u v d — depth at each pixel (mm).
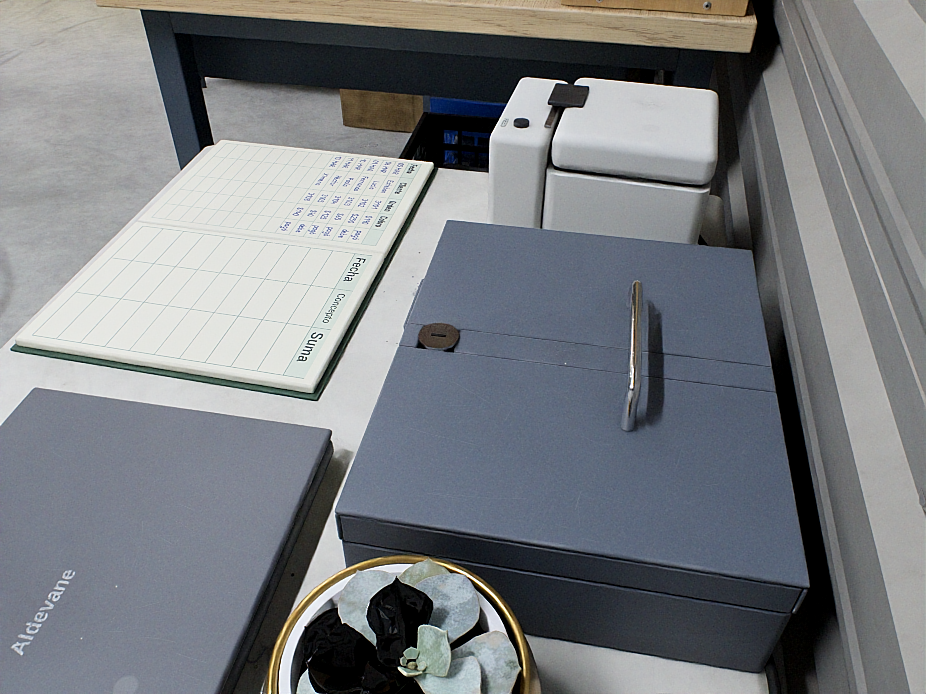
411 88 1016
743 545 391
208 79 3010
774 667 426
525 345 509
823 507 450
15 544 466
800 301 563
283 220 778
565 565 400
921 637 333
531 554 399
